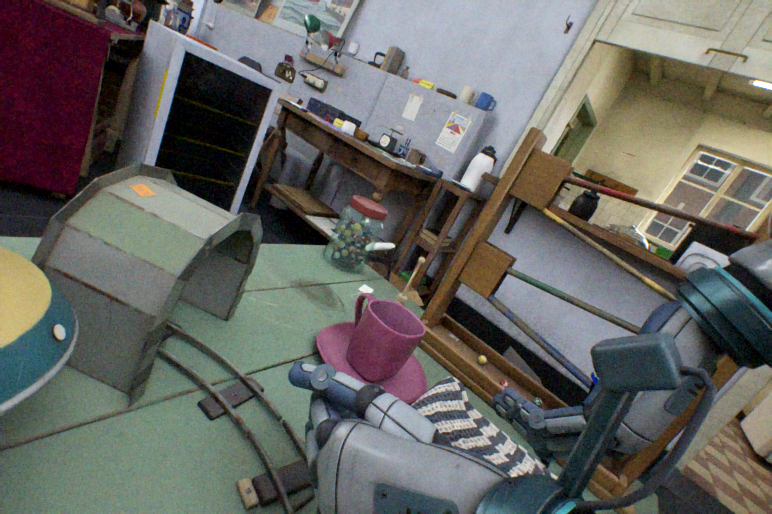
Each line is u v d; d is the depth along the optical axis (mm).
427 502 165
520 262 2166
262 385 388
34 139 1468
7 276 197
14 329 184
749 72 1589
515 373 618
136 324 292
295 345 471
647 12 1796
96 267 288
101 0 1398
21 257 228
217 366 384
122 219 298
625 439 234
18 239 419
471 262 595
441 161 2328
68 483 242
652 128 4952
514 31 2193
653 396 227
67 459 253
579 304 516
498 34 2247
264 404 360
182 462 285
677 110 4803
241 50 3540
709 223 439
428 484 169
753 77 1582
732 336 210
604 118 5270
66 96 1442
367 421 203
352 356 471
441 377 557
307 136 2278
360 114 2703
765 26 1567
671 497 1723
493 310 2256
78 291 291
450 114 2295
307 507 297
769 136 4319
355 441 191
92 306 293
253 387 365
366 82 2673
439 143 2336
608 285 1913
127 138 1836
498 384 543
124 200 306
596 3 1951
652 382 131
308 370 241
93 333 300
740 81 4138
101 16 1423
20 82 1366
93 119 1768
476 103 2230
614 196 494
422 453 179
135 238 294
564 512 140
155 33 1659
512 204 2194
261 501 282
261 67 3265
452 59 2419
